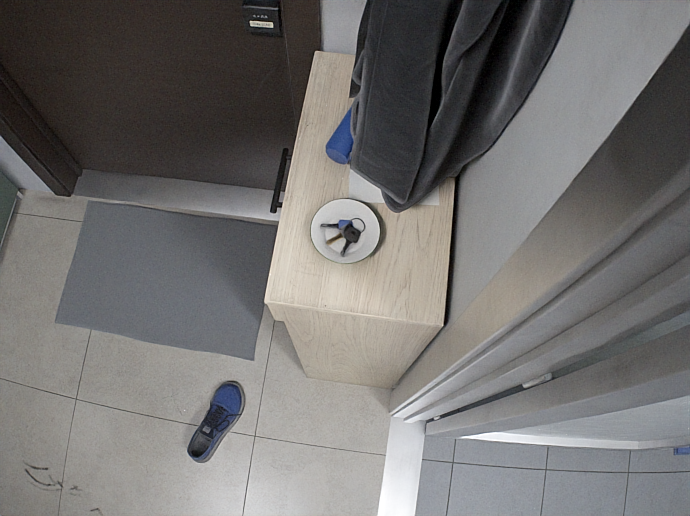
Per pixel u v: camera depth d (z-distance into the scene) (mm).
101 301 1764
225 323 1751
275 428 1653
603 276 334
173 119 1533
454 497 1591
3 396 1649
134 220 1861
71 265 1803
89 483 1572
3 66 1313
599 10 362
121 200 1891
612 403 566
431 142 675
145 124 1575
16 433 1610
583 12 397
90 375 1688
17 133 1485
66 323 1736
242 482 1596
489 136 680
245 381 1698
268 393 1687
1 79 1331
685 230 256
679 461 1616
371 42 570
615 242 299
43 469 1577
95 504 1551
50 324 1738
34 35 1189
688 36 212
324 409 1675
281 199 1896
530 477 1611
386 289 867
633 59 303
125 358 1710
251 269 1811
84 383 1678
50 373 1684
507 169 625
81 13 1114
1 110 1370
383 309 857
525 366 581
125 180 1912
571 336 452
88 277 1790
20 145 1533
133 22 1142
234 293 1783
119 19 1133
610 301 378
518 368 597
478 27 473
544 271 408
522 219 537
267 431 1649
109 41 1212
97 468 1590
